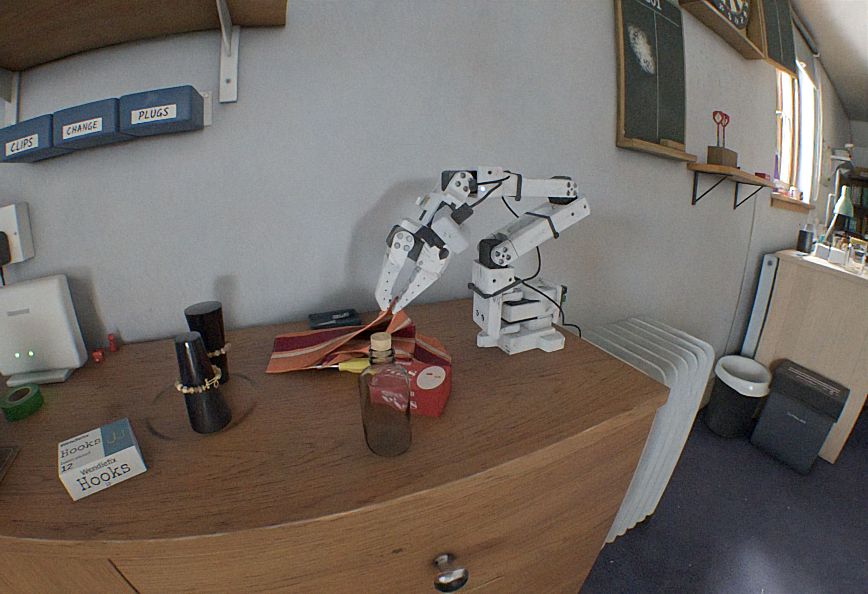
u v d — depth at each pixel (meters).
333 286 0.578
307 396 0.359
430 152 0.578
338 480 0.253
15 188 0.302
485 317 0.434
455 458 0.281
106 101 0.290
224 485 0.231
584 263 0.791
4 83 0.223
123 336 0.448
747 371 1.229
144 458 0.239
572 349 0.466
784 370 1.003
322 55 0.461
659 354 0.659
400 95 0.529
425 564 0.290
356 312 0.556
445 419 0.331
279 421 0.316
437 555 0.292
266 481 0.243
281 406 0.339
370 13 0.465
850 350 0.834
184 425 0.291
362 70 0.493
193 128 0.405
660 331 0.736
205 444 0.272
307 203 0.523
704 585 0.622
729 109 0.912
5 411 0.216
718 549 0.715
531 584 0.406
